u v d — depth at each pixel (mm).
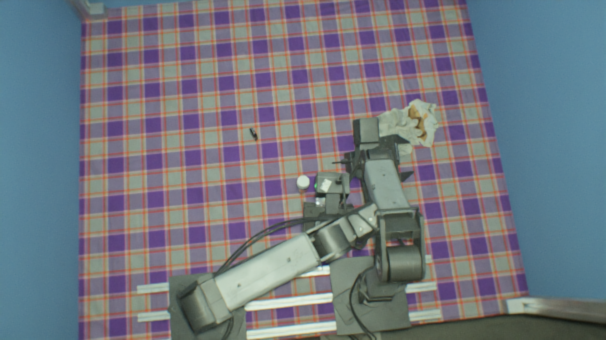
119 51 1369
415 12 1418
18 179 973
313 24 1402
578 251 994
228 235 1244
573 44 945
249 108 1332
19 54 1023
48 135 1122
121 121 1316
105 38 1378
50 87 1155
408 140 1287
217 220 1253
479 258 1241
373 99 1346
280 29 1396
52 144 1138
